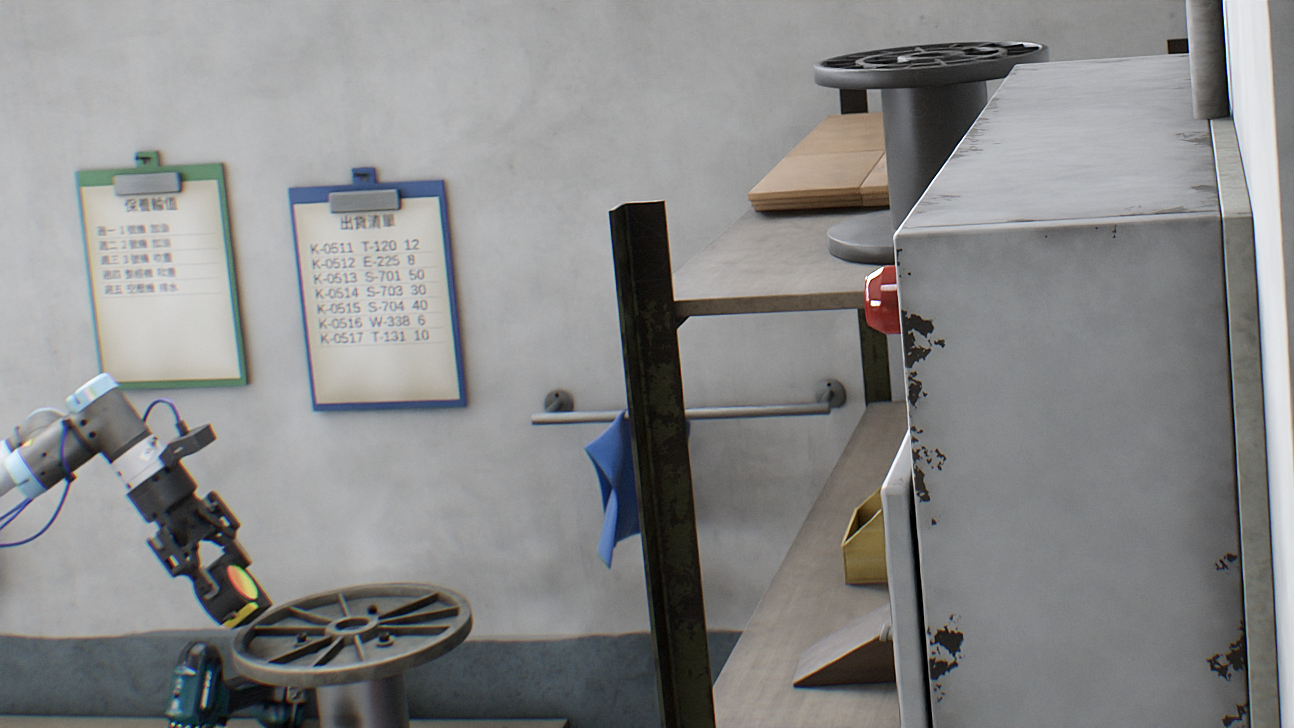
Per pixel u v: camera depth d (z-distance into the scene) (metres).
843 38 2.610
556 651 2.749
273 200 2.733
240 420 2.773
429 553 2.757
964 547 0.793
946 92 1.656
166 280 2.756
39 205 2.780
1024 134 1.031
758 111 2.634
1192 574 0.782
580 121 2.666
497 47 2.670
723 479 2.692
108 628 2.835
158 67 2.735
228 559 2.446
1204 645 0.785
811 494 2.679
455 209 2.701
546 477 2.724
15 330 2.805
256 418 2.770
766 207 1.934
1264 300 0.690
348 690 2.442
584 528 2.724
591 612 2.736
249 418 2.771
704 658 1.571
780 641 1.780
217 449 2.783
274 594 2.795
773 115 2.632
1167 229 0.770
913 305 0.785
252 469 2.779
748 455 2.684
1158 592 0.785
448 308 2.706
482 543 2.746
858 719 1.601
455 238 2.705
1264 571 0.779
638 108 2.654
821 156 2.101
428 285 2.707
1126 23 2.562
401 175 2.706
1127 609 0.787
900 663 0.803
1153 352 0.775
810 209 1.922
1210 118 1.033
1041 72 1.312
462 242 2.704
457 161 2.694
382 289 2.716
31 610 2.849
